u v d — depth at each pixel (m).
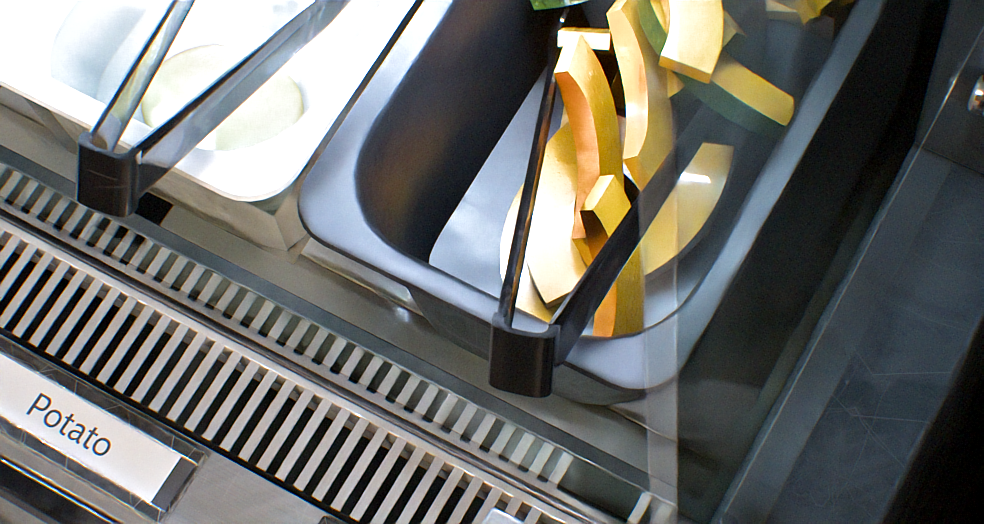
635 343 0.747
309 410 0.994
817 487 0.790
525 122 0.901
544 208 0.858
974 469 1.271
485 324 0.756
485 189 0.888
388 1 0.822
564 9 0.865
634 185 0.872
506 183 0.889
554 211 0.857
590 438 0.839
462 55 0.841
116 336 1.020
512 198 0.886
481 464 0.825
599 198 0.828
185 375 1.008
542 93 0.907
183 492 0.827
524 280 0.856
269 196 0.787
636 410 0.842
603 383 0.742
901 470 0.790
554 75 0.842
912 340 0.813
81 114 0.809
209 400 0.851
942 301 0.820
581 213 0.828
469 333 0.821
